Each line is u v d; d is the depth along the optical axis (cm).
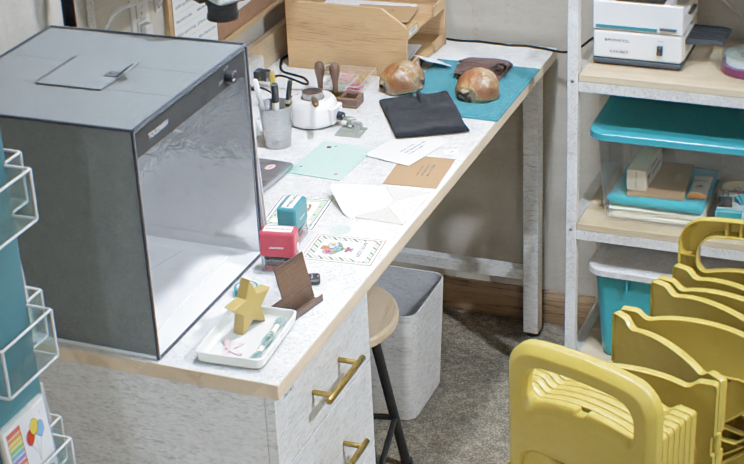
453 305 427.2
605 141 386.9
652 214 364.0
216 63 267.8
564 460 255.3
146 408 266.5
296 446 266.4
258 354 258.5
